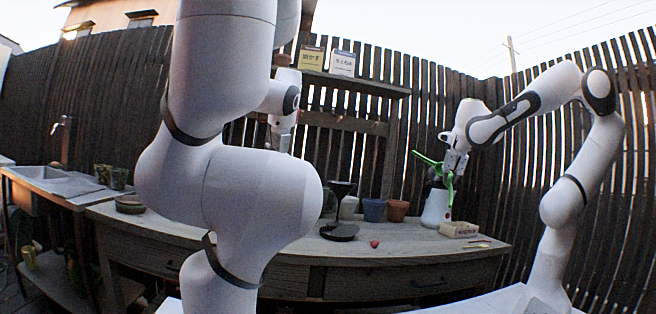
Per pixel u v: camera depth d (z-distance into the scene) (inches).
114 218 19.15
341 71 40.47
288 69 25.00
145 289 36.69
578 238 21.50
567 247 13.30
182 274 9.36
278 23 14.85
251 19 7.10
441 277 24.26
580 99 13.35
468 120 25.81
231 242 8.89
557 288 12.70
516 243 36.74
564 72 13.61
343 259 22.29
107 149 40.01
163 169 8.38
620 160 14.69
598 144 10.75
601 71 8.78
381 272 23.28
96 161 39.07
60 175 31.21
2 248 19.16
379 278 23.25
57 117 36.62
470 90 50.59
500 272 38.91
